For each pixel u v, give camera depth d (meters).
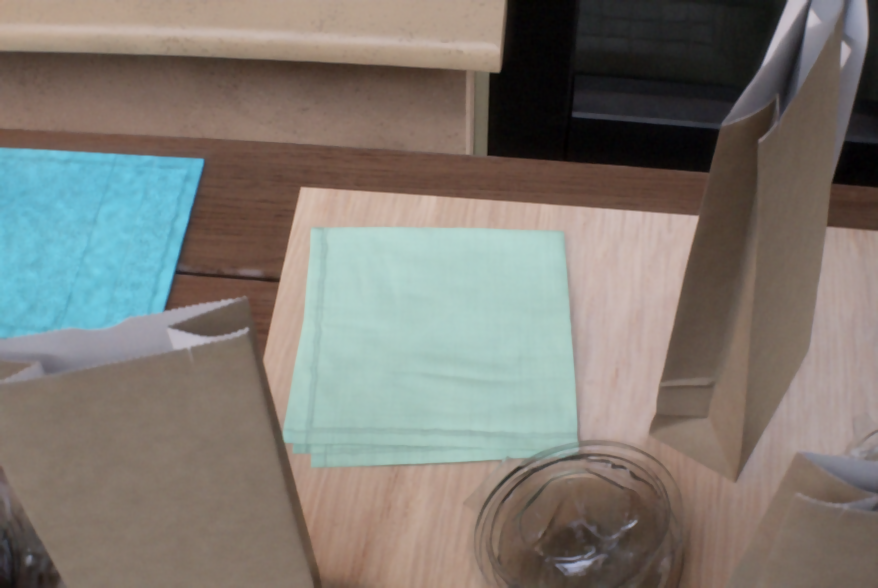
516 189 0.885
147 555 0.546
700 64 1.911
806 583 0.455
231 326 0.483
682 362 0.695
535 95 1.292
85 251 0.846
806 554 0.442
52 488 0.498
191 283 0.834
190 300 0.826
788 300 0.675
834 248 0.852
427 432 0.760
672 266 0.842
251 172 0.895
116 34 0.864
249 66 0.942
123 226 0.860
